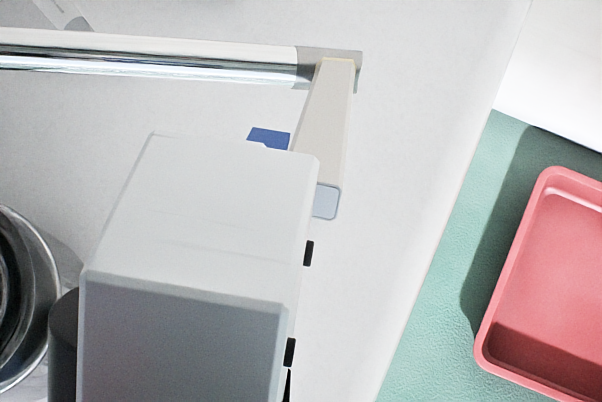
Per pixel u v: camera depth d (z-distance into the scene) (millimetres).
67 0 687
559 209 1298
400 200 690
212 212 246
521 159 1311
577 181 1257
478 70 704
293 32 708
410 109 699
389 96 701
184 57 456
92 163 694
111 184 692
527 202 1303
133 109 700
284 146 381
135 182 252
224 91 701
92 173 693
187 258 230
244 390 230
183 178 257
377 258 684
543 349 1272
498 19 709
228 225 242
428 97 700
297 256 237
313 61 467
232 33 708
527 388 1267
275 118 698
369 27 708
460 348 1275
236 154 269
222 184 256
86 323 226
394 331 682
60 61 446
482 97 703
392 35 707
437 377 1270
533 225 1295
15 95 701
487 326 1230
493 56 707
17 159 694
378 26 708
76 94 701
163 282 222
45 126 698
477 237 1296
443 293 1286
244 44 465
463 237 1296
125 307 223
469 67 704
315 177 267
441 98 700
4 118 699
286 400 309
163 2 711
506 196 1304
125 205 244
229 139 279
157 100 700
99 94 701
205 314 222
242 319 222
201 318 223
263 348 224
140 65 453
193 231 238
